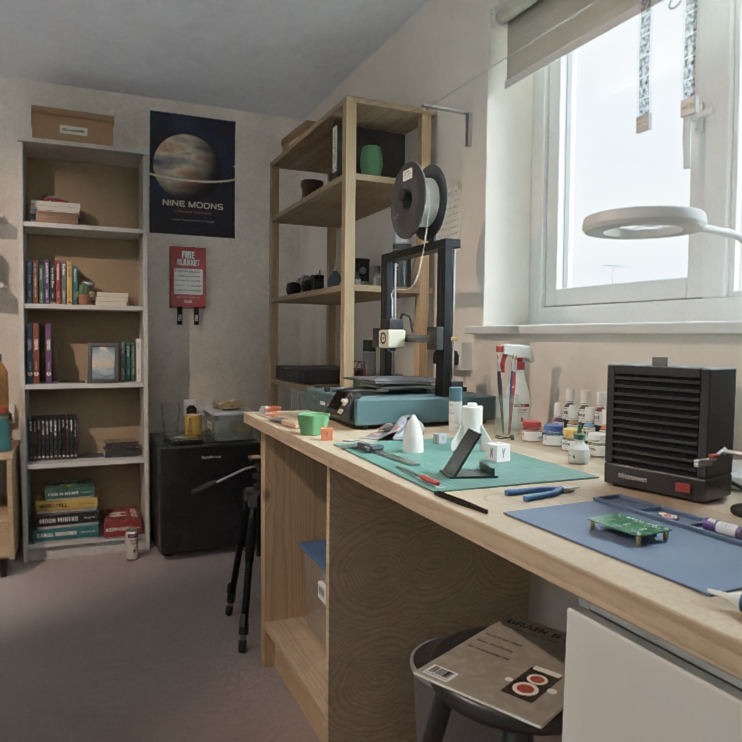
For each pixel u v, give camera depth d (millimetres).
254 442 2971
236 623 2241
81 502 2896
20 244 2721
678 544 702
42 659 1958
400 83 2431
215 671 1913
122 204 3114
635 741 611
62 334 3039
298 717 1686
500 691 923
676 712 568
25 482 2777
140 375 3061
